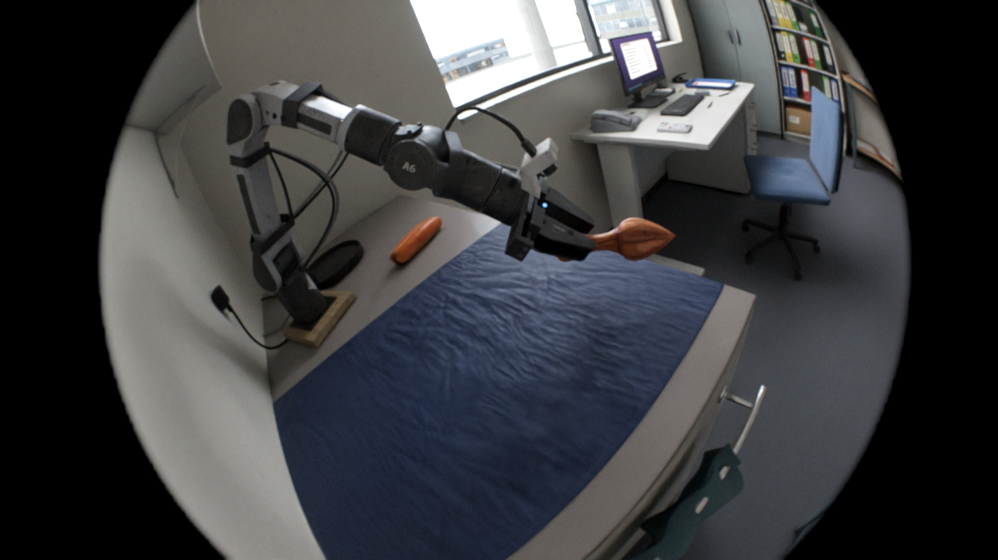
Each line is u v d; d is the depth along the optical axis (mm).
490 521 230
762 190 1150
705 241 1698
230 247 749
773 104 2149
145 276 219
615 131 1395
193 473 129
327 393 418
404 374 409
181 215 440
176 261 344
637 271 423
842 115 681
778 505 555
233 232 764
